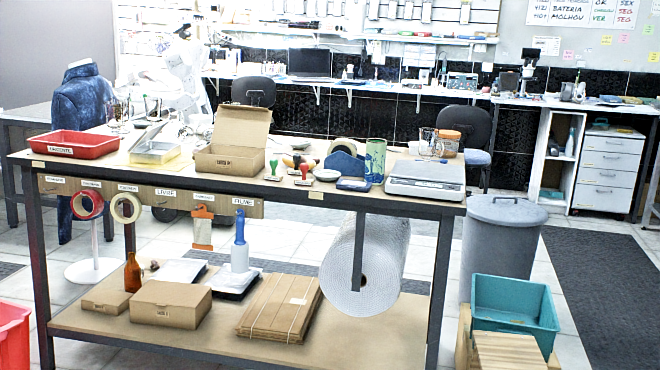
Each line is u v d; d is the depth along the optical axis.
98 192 2.118
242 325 2.312
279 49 5.293
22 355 2.237
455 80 4.891
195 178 2.009
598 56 4.790
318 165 2.237
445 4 4.896
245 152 2.177
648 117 4.835
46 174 2.147
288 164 2.161
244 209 2.025
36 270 2.285
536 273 3.584
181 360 2.547
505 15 4.843
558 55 4.837
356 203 1.916
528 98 4.535
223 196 2.028
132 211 2.915
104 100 3.006
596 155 4.456
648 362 2.723
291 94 5.385
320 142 2.605
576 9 4.722
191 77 3.738
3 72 3.668
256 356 2.202
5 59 3.673
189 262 2.832
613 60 4.776
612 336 2.924
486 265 2.909
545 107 4.690
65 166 2.099
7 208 3.800
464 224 2.999
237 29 4.972
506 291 2.514
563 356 2.735
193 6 5.269
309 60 5.104
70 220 2.925
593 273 3.622
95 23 4.506
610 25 4.705
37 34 3.918
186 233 3.897
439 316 1.997
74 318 2.396
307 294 2.582
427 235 4.082
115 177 2.111
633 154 4.403
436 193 1.885
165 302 2.349
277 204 4.538
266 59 5.343
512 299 2.515
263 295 2.553
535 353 1.968
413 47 4.927
